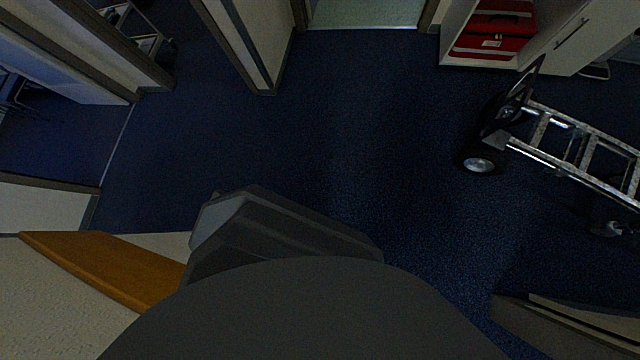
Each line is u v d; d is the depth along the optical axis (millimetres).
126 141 1657
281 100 1408
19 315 196
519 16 902
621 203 666
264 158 1319
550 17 837
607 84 983
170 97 1670
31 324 192
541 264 870
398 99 1226
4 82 1676
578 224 872
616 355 394
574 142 959
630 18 628
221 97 1538
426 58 1256
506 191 979
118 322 244
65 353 176
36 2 904
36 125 2122
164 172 1475
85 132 1833
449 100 1157
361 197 1126
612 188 662
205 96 1579
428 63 1245
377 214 1086
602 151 918
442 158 1086
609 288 780
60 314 223
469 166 986
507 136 786
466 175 1038
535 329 637
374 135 1201
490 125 794
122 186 1537
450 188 1040
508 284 881
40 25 1040
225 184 1333
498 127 713
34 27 1015
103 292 291
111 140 1708
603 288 786
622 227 695
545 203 926
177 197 1392
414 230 1027
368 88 1288
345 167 1189
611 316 596
